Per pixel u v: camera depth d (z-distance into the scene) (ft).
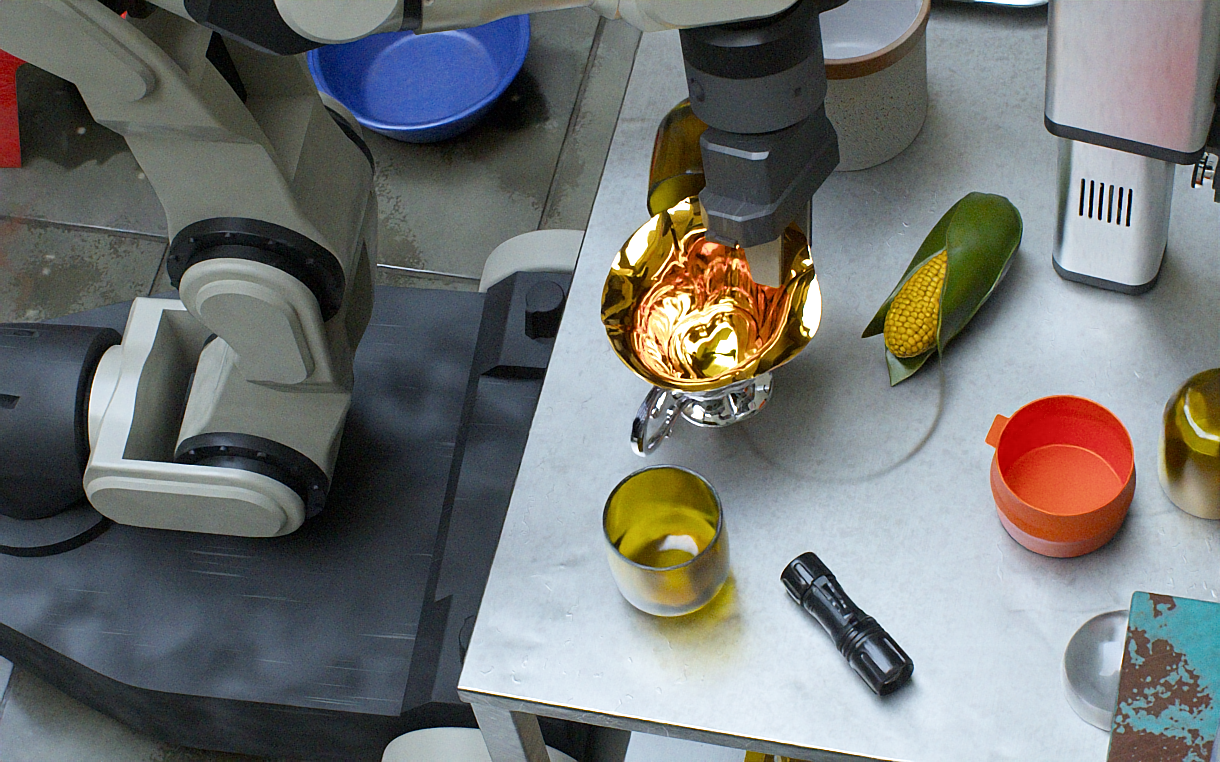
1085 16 5.220
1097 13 5.199
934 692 5.581
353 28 4.953
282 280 6.709
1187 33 5.151
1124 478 5.762
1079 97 5.445
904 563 5.747
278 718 7.985
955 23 6.500
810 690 5.615
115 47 5.977
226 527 7.883
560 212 9.401
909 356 5.914
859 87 6.028
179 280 6.917
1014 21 6.485
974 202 5.991
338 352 7.101
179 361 8.199
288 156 6.642
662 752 7.570
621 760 8.282
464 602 7.841
